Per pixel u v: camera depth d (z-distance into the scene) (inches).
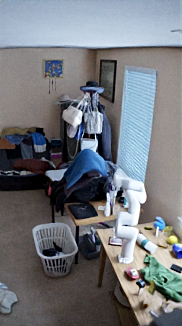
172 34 50.06
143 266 76.48
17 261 114.35
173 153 94.17
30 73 177.28
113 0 25.88
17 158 179.96
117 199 116.21
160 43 77.38
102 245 86.98
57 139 186.15
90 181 111.56
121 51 135.44
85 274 110.19
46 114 192.66
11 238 129.66
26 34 70.39
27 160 168.75
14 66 172.26
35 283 102.77
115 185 93.18
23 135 179.32
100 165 112.74
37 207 159.27
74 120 134.71
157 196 107.99
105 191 113.00
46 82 182.84
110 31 59.34
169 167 97.55
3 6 28.33
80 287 102.69
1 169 174.81
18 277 104.89
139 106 124.26
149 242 83.35
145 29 48.78
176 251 79.24
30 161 167.83
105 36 74.00
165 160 100.31
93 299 96.68
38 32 65.88
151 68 104.72
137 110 126.03
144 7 27.82
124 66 133.52
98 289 102.02
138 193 79.67
